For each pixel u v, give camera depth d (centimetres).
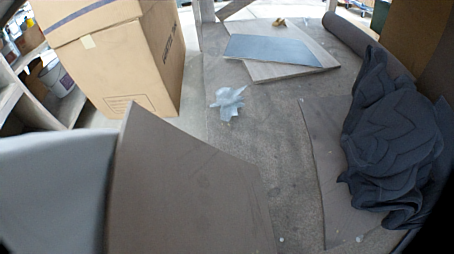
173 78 64.8
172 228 6.4
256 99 41.7
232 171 17.3
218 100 43.4
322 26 73.4
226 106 41.4
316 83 42.1
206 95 45.4
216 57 59.6
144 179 7.4
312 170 24.0
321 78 43.3
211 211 10.0
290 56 50.7
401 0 21.6
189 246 6.0
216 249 7.2
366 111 18.8
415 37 19.4
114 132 8.1
